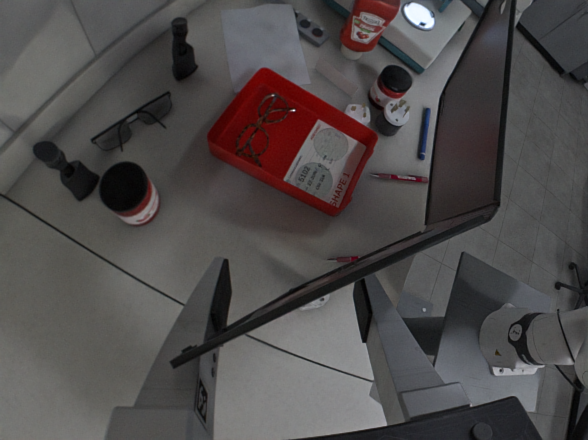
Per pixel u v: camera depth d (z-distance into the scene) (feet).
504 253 6.595
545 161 8.443
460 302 2.317
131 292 0.797
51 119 0.515
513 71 8.436
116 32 0.653
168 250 0.953
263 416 1.100
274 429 1.116
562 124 9.649
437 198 0.648
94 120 0.702
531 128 8.349
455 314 2.262
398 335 0.387
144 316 0.823
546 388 6.588
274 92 1.350
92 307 0.653
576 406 6.988
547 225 7.852
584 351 1.514
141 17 0.744
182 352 0.201
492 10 0.406
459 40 2.638
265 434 1.079
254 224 1.276
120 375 0.686
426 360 0.373
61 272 0.569
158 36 0.918
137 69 0.850
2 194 0.403
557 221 8.197
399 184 1.929
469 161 0.428
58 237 0.572
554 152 8.884
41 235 0.515
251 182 1.291
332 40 1.729
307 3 1.611
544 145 8.600
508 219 6.905
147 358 0.793
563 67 10.031
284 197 1.409
